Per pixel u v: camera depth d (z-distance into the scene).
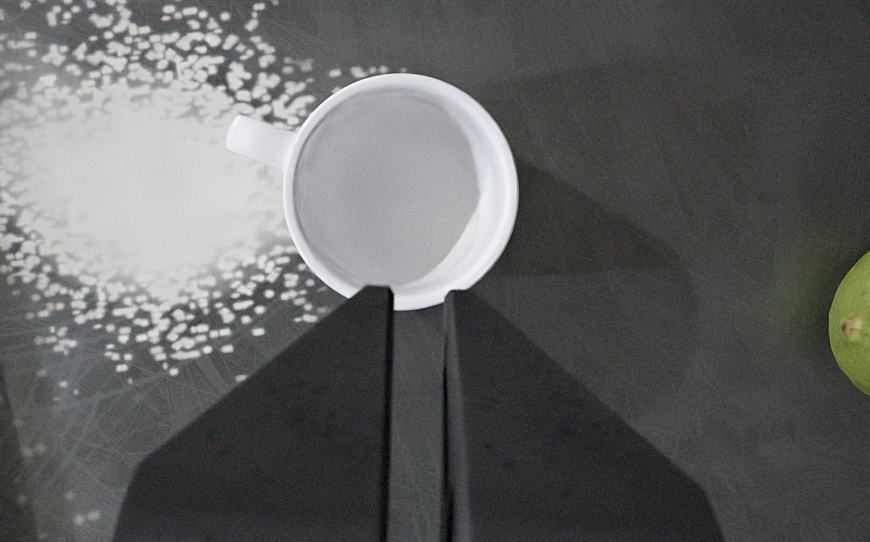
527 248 0.407
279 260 0.400
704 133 0.408
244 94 0.396
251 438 0.137
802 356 0.415
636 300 0.410
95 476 0.401
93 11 0.393
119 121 0.394
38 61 0.393
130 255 0.397
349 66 0.399
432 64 0.401
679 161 0.408
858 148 0.412
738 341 0.413
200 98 0.395
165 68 0.396
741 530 0.417
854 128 0.412
